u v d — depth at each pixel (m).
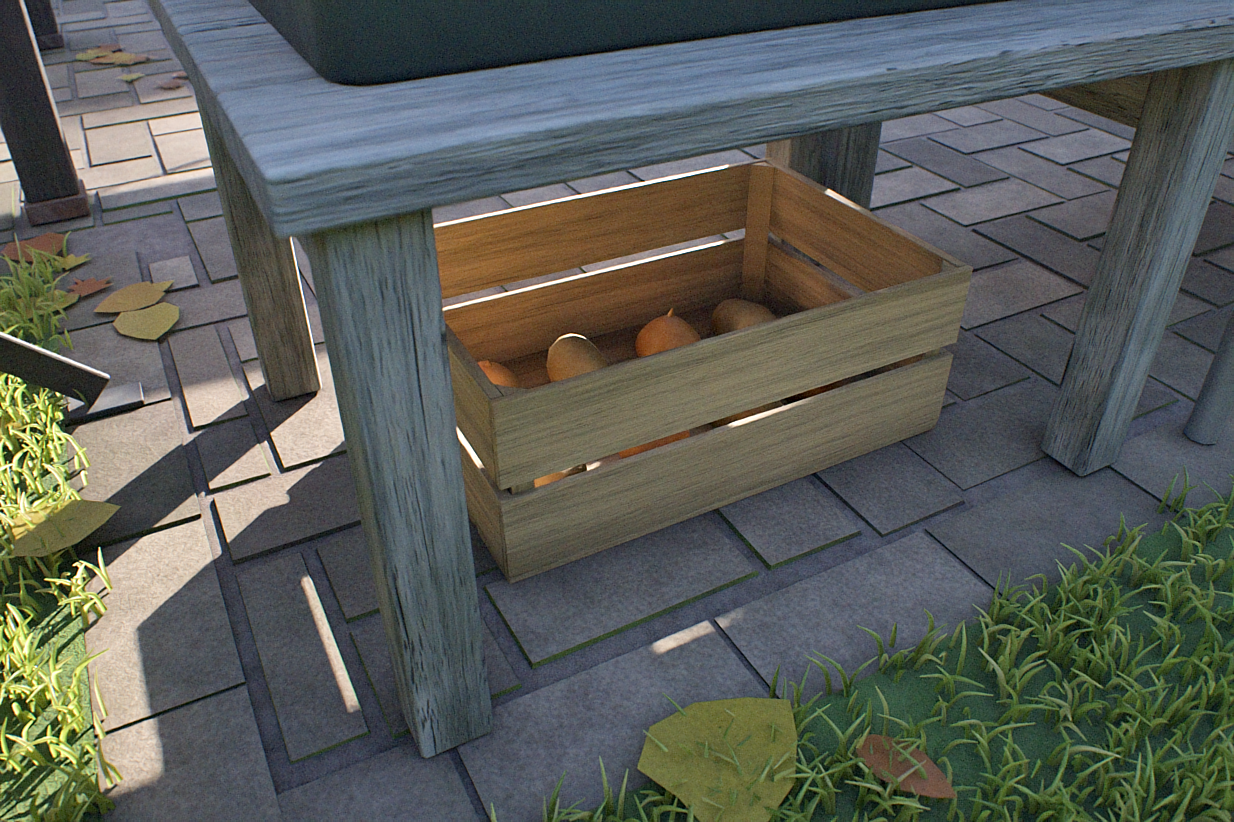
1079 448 0.838
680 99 0.444
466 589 0.549
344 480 0.847
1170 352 1.031
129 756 0.611
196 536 0.788
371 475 0.477
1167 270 0.739
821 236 0.971
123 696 0.653
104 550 0.774
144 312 1.091
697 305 1.081
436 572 0.531
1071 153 1.539
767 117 0.468
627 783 0.600
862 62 0.498
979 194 1.393
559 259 0.962
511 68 0.486
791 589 0.740
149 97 1.793
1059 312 1.101
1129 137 1.611
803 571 0.760
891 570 0.757
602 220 0.962
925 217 1.323
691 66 0.489
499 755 0.616
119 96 1.803
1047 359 1.018
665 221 1.000
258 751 0.616
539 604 0.725
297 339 0.921
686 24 0.522
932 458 0.877
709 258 1.054
